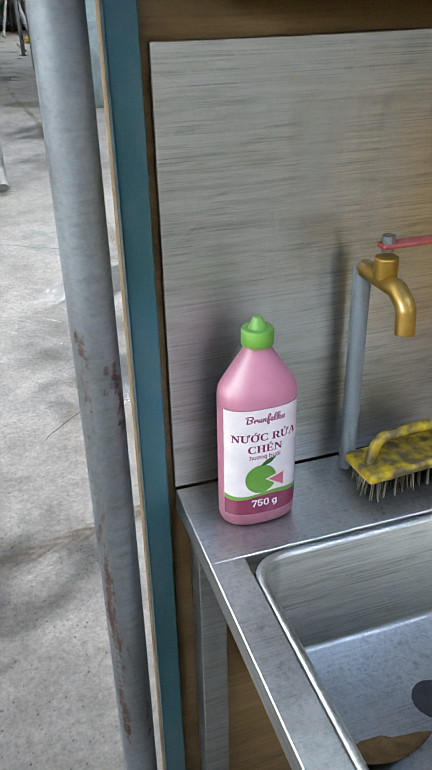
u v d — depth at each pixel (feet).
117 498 2.680
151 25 2.126
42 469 7.494
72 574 6.168
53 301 11.394
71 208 2.142
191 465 2.895
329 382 2.924
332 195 2.543
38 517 6.828
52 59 1.947
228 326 2.653
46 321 10.733
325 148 2.453
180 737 3.620
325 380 2.913
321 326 2.785
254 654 2.209
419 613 2.996
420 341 2.977
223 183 2.395
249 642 2.249
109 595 2.927
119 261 2.482
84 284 2.260
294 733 1.981
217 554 2.591
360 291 2.623
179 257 2.466
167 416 2.774
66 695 5.139
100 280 2.273
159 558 3.030
